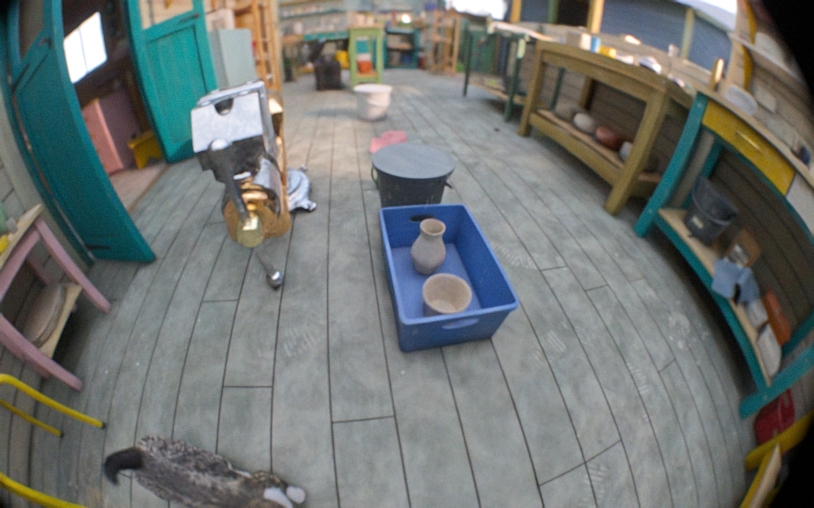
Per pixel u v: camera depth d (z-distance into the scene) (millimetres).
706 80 525
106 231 724
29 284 417
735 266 477
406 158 852
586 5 3186
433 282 699
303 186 1095
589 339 651
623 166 1057
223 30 1285
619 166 1057
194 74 1208
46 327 373
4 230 256
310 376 603
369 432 514
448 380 600
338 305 752
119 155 1523
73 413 299
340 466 458
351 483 433
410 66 4541
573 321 699
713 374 453
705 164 719
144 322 666
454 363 630
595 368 584
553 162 1517
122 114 1452
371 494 417
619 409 487
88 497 214
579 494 359
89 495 221
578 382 564
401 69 4531
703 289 744
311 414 537
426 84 3230
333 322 713
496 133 1817
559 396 545
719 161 640
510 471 434
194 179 1339
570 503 349
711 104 404
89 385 465
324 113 2105
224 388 560
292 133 1758
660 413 440
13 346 260
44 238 378
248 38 1761
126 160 1629
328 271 842
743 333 377
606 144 1198
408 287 793
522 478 418
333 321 715
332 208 1079
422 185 784
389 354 650
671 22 952
